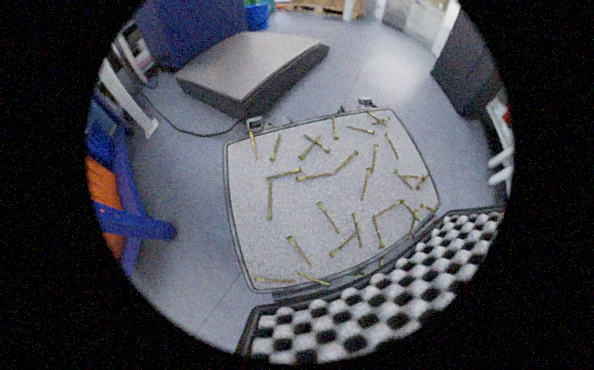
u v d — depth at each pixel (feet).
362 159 0.971
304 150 1.003
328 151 0.961
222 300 0.581
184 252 0.757
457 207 0.892
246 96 1.087
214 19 1.523
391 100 1.658
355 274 0.739
